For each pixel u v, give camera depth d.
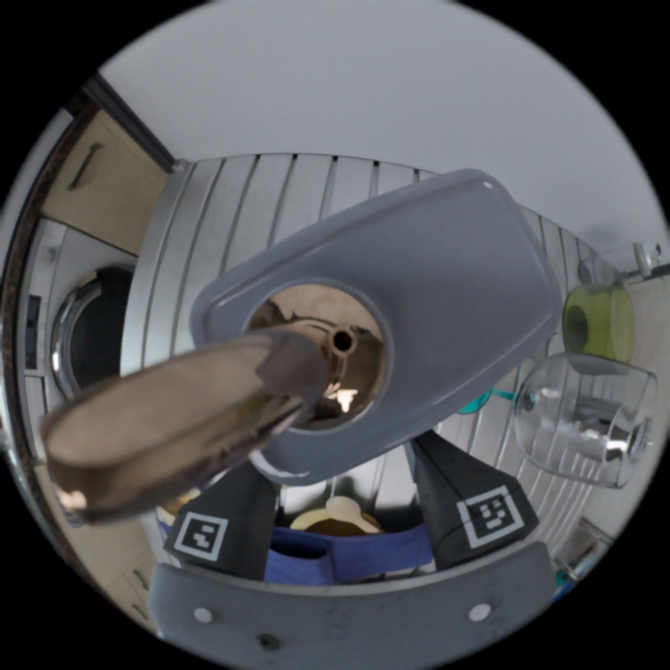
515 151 0.181
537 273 0.075
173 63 0.093
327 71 0.143
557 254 0.273
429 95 0.152
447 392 0.073
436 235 0.077
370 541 0.222
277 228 0.298
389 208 0.076
